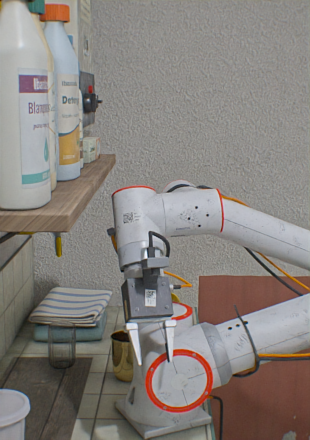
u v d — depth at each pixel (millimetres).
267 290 2011
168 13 1860
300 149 1929
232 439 2107
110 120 1919
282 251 1277
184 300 2021
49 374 1533
